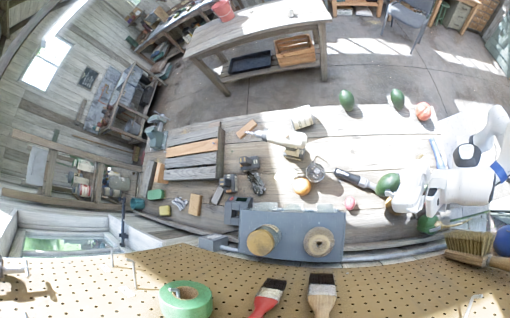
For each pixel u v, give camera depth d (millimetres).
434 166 424
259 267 391
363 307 162
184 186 882
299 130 709
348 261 409
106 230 665
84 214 592
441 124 523
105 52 1826
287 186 673
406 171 355
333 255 367
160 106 2688
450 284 98
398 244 404
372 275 261
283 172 693
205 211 794
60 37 939
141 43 2269
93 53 1607
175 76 2766
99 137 1999
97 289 141
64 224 435
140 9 1860
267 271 365
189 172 797
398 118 536
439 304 78
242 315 184
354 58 1528
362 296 194
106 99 2034
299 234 418
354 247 476
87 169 755
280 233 425
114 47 1971
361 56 1496
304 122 640
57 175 1277
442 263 174
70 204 569
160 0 1748
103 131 1846
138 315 130
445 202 201
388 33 1376
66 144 1430
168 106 2572
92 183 771
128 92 2042
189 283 202
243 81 2043
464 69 779
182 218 840
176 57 3016
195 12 1830
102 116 2001
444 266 159
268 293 214
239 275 336
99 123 1800
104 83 1941
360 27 1565
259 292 218
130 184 1143
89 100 1747
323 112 683
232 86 2093
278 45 1547
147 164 1014
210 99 2188
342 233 374
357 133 606
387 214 486
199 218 798
